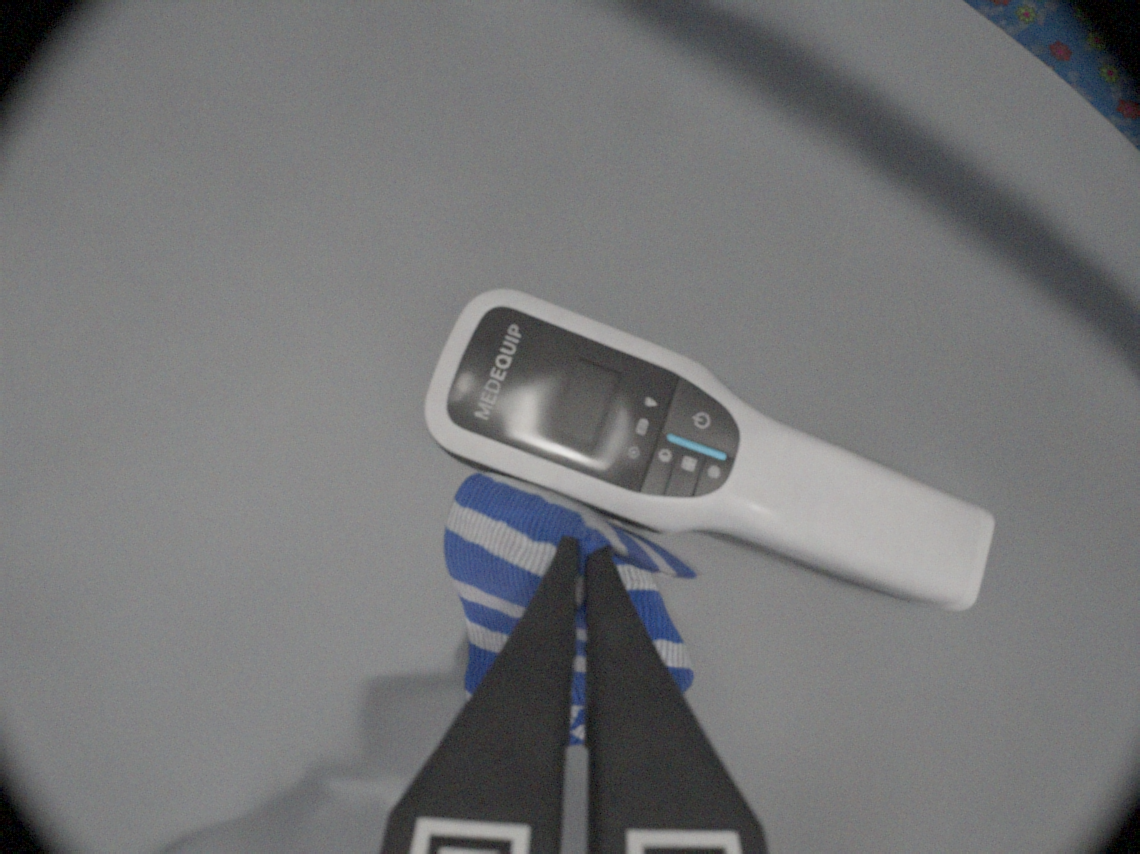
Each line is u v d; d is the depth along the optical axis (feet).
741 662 0.827
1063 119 1.042
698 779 0.323
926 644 0.860
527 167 0.896
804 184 0.944
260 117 0.864
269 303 0.827
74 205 0.815
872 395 0.905
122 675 0.736
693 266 0.902
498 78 0.914
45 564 0.743
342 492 0.803
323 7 0.902
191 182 0.839
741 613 0.837
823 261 0.928
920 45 1.021
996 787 0.841
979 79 1.027
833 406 0.895
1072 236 0.999
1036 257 0.980
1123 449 0.948
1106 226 1.015
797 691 0.830
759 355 0.893
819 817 0.808
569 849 0.768
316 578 0.784
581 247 0.887
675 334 0.884
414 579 0.797
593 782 0.333
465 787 0.313
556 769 0.330
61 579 0.743
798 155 0.951
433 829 0.290
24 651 0.722
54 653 0.728
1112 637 0.897
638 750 0.340
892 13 1.025
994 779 0.842
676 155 0.926
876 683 0.843
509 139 0.900
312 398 0.816
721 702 0.817
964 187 0.982
